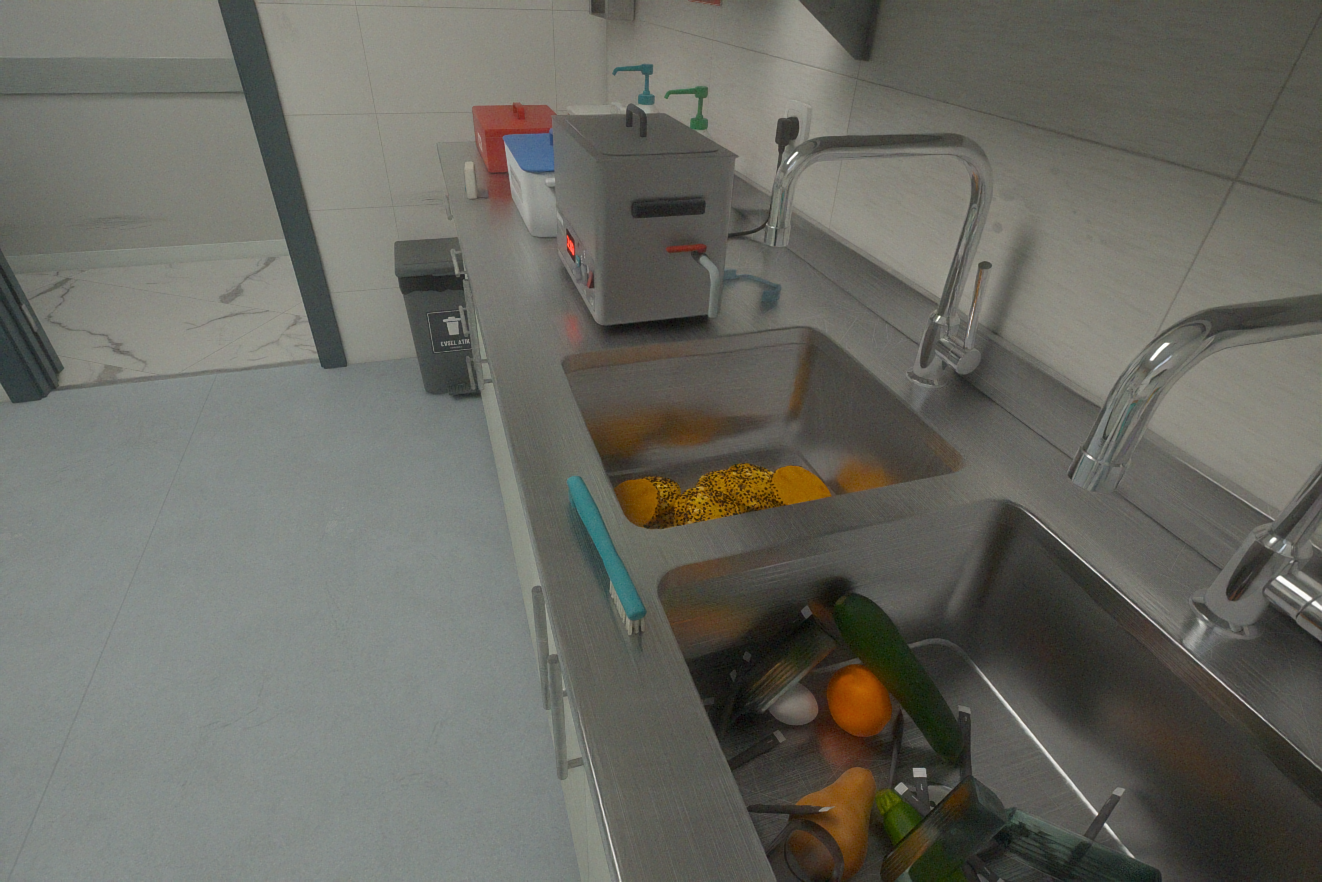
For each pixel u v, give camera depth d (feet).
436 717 4.714
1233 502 1.946
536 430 2.475
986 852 2.014
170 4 9.466
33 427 7.335
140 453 7.029
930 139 2.239
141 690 4.802
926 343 2.781
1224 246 1.929
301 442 7.287
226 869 3.890
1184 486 2.073
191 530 6.132
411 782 4.337
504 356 2.927
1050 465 2.412
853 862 1.839
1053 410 2.490
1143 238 2.146
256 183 10.989
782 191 2.179
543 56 7.418
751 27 4.353
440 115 7.435
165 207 10.793
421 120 7.406
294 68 6.807
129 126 10.083
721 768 1.455
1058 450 2.491
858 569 2.263
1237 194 1.879
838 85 3.559
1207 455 2.057
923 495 2.246
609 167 2.709
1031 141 2.487
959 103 2.788
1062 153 2.374
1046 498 2.257
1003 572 2.366
